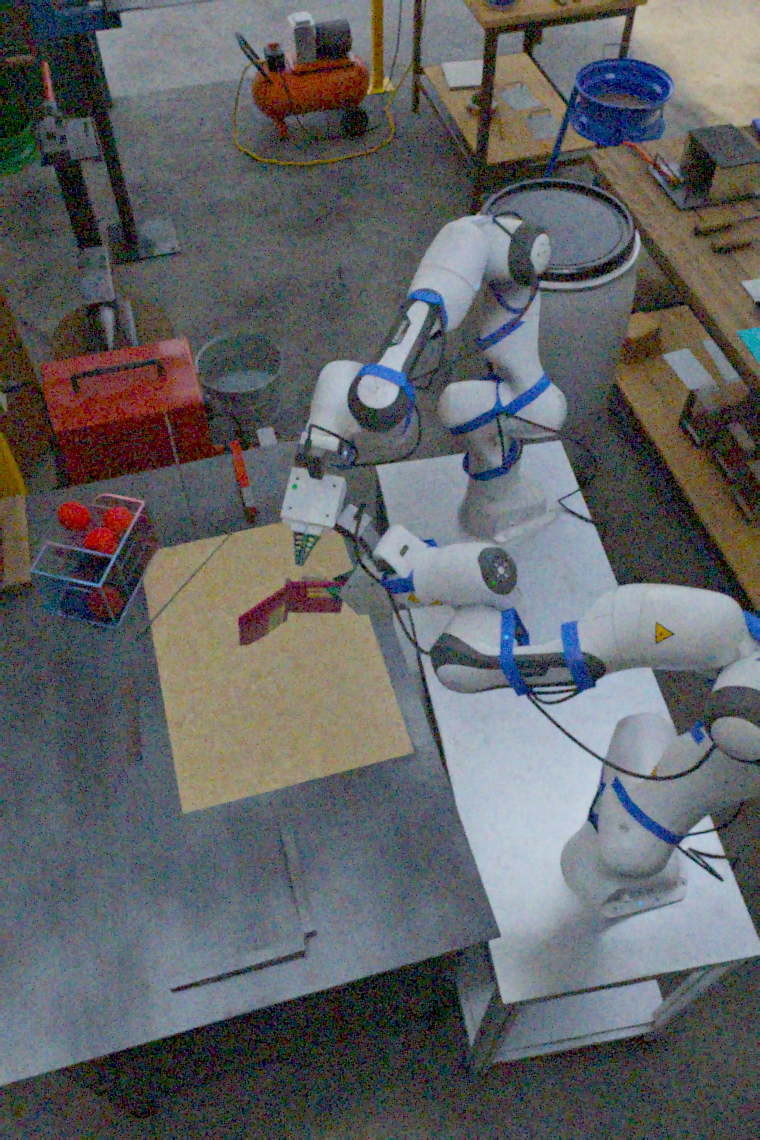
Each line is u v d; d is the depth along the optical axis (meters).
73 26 3.370
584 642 1.236
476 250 1.621
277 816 1.678
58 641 1.929
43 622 1.956
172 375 2.516
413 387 1.530
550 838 1.750
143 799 1.730
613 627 1.222
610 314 2.572
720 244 2.606
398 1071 2.228
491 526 2.126
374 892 1.628
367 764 1.764
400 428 1.577
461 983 2.209
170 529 2.096
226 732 1.805
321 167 4.440
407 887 1.632
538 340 2.581
